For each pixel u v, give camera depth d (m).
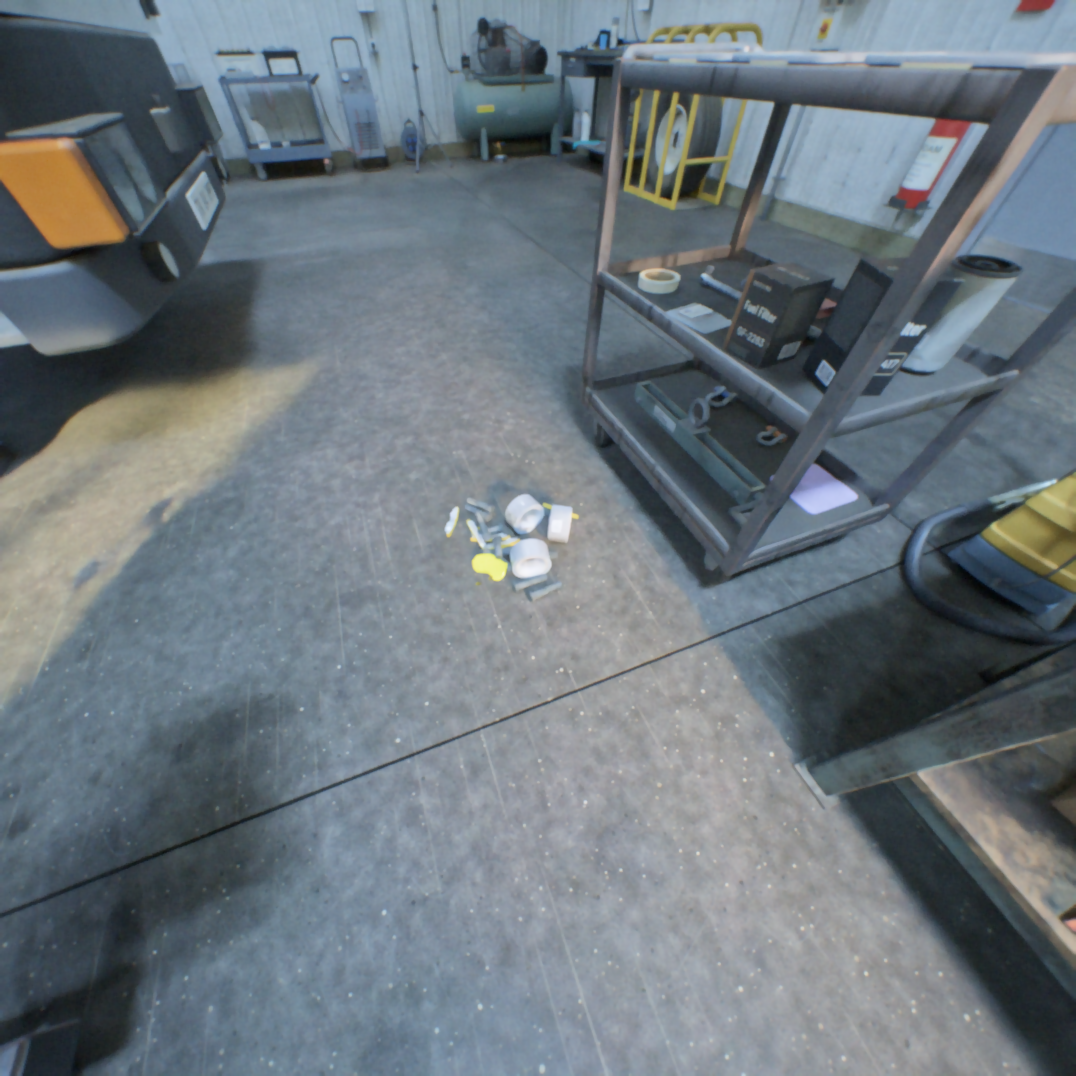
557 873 0.705
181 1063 0.578
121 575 1.124
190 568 1.136
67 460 1.448
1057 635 0.937
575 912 0.673
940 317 0.706
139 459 1.446
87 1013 0.610
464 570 1.118
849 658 0.943
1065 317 0.662
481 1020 0.600
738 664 0.938
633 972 0.629
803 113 2.816
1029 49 1.918
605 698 0.893
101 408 1.660
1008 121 0.385
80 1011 0.611
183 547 1.185
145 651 0.979
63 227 0.940
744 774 0.797
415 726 0.862
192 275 2.645
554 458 1.416
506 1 4.606
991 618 1.003
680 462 1.144
